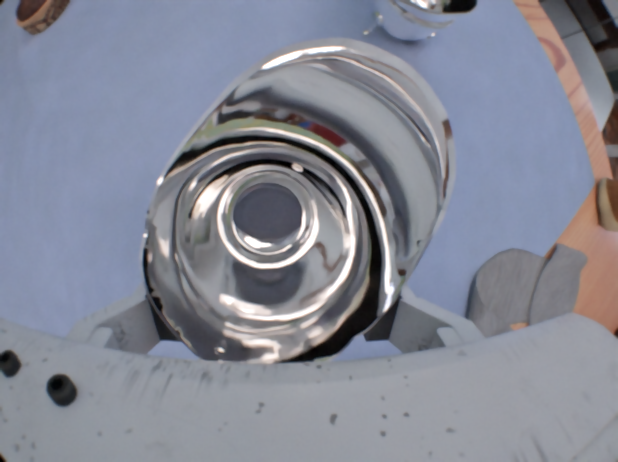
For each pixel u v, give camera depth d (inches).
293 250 5.36
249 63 7.22
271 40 7.20
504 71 8.37
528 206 9.16
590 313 11.23
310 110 2.39
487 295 9.17
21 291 6.74
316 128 2.55
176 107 7.08
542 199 9.26
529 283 9.54
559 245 9.44
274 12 7.07
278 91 2.20
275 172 4.91
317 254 4.94
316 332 3.49
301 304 4.11
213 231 4.74
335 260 4.28
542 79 8.70
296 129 2.57
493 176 8.73
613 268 11.33
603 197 9.33
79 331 2.09
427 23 5.62
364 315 3.17
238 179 4.80
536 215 9.29
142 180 7.19
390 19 6.13
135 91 6.80
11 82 5.56
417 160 2.50
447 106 8.19
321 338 3.37
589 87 40.11
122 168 7.05
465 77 8.16
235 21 6.95
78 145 6.67
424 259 8.67
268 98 2.23
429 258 8.69
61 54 5.98
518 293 9.48
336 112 2.39
